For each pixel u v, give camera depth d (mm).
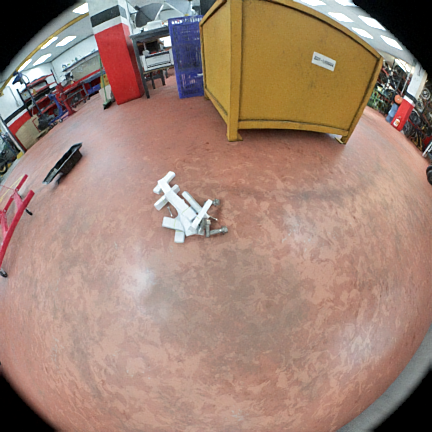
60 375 200
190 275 440
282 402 221
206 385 276
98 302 390
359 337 282
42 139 1865
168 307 395
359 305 340
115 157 762
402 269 356
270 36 270
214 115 939
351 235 470
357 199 555
